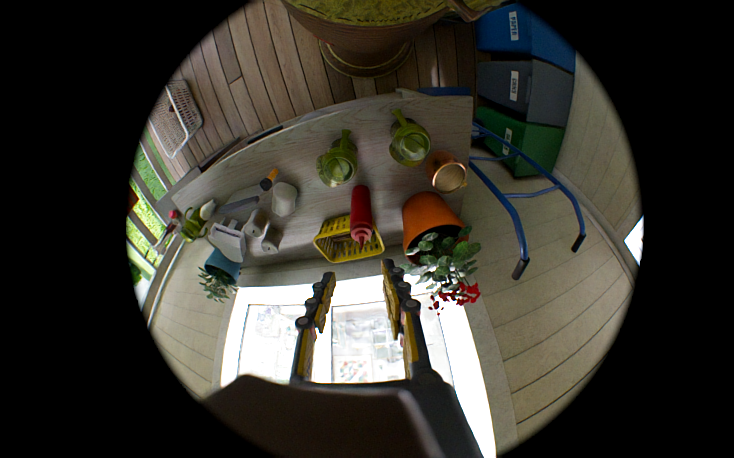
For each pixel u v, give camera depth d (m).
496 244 0.647
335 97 0.973
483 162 1.095
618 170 0.349
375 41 0.236
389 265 0.178
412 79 0.931
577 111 0.503
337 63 0.697
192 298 0.639
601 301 0.320
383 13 0.155
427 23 0.190
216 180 0.408
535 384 0.262
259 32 0.514
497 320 0.453
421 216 0.460
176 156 0.883
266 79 0.775
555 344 0.321
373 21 0.166
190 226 0.398
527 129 0.652
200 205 0.454
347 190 0.516
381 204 0.567
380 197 0.547
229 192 0.449
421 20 0.171
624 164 0.299
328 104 1.000
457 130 0.411
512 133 0.781
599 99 0.311
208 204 0.432
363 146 0.426
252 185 0.452
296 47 0.676
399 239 0.701
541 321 0.395
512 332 0.408
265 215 0.528
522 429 0.172
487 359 0.375
